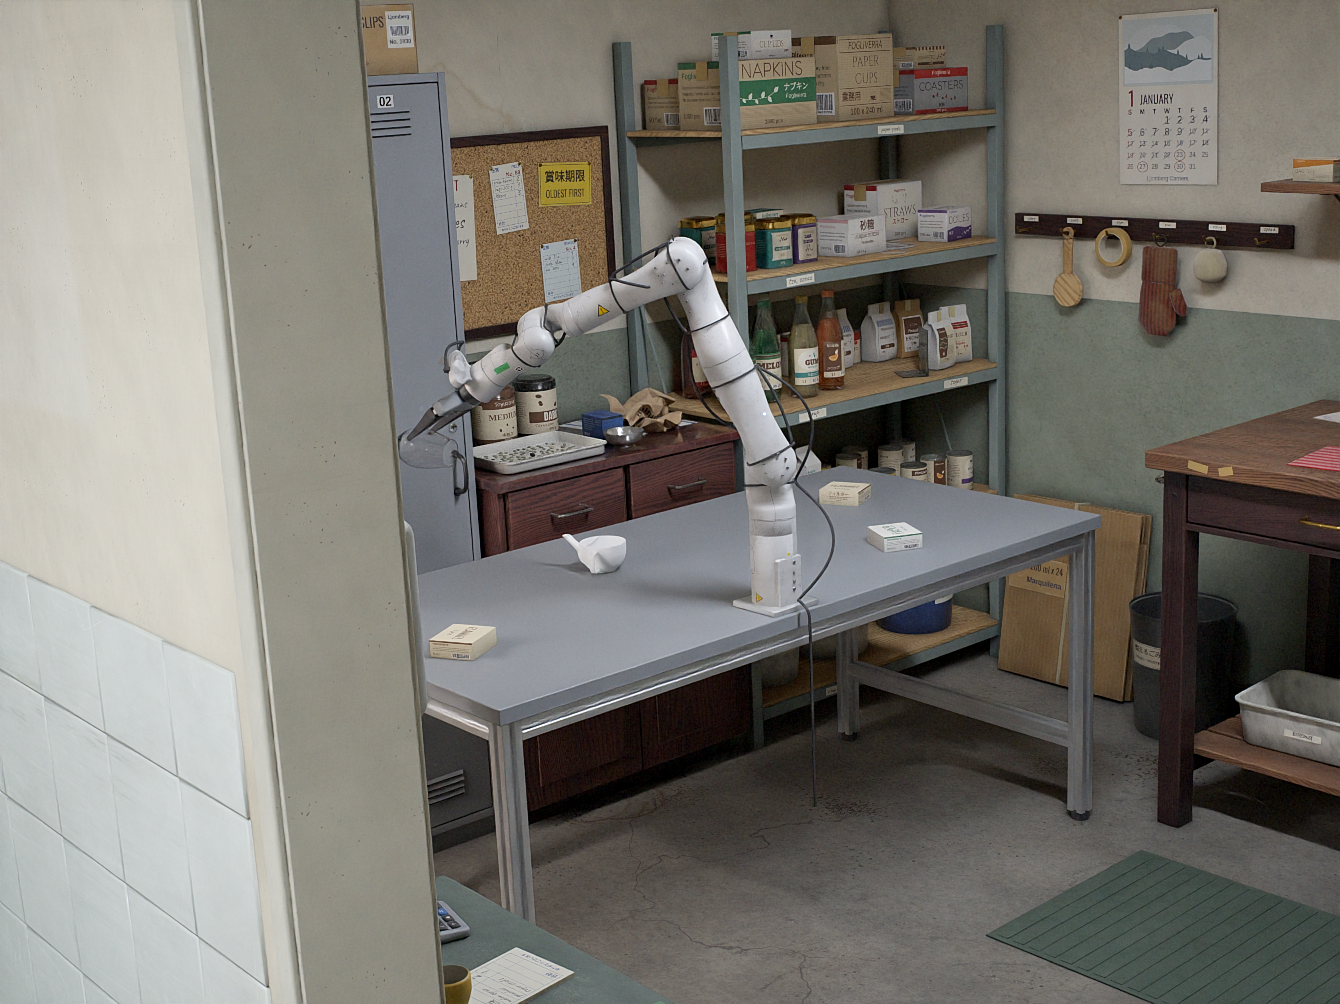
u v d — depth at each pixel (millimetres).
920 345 5145
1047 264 5109
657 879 4112
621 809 4504
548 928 3905
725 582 3764
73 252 1546
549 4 4592
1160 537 4990
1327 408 4414
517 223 4610
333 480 1411
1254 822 4248
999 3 5062
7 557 1822
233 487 1368
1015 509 4228
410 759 1498
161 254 1414
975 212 5271
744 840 4292
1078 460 5156
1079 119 4932
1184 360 4822
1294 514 3842
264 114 1326
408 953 1528
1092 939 3731
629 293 3379
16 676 1859
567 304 3431
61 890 1881
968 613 5511
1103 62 4838
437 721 4237
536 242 4659
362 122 1379
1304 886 3919
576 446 4485
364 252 1397
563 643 3424
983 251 5128
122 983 1793
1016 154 5118
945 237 5120
